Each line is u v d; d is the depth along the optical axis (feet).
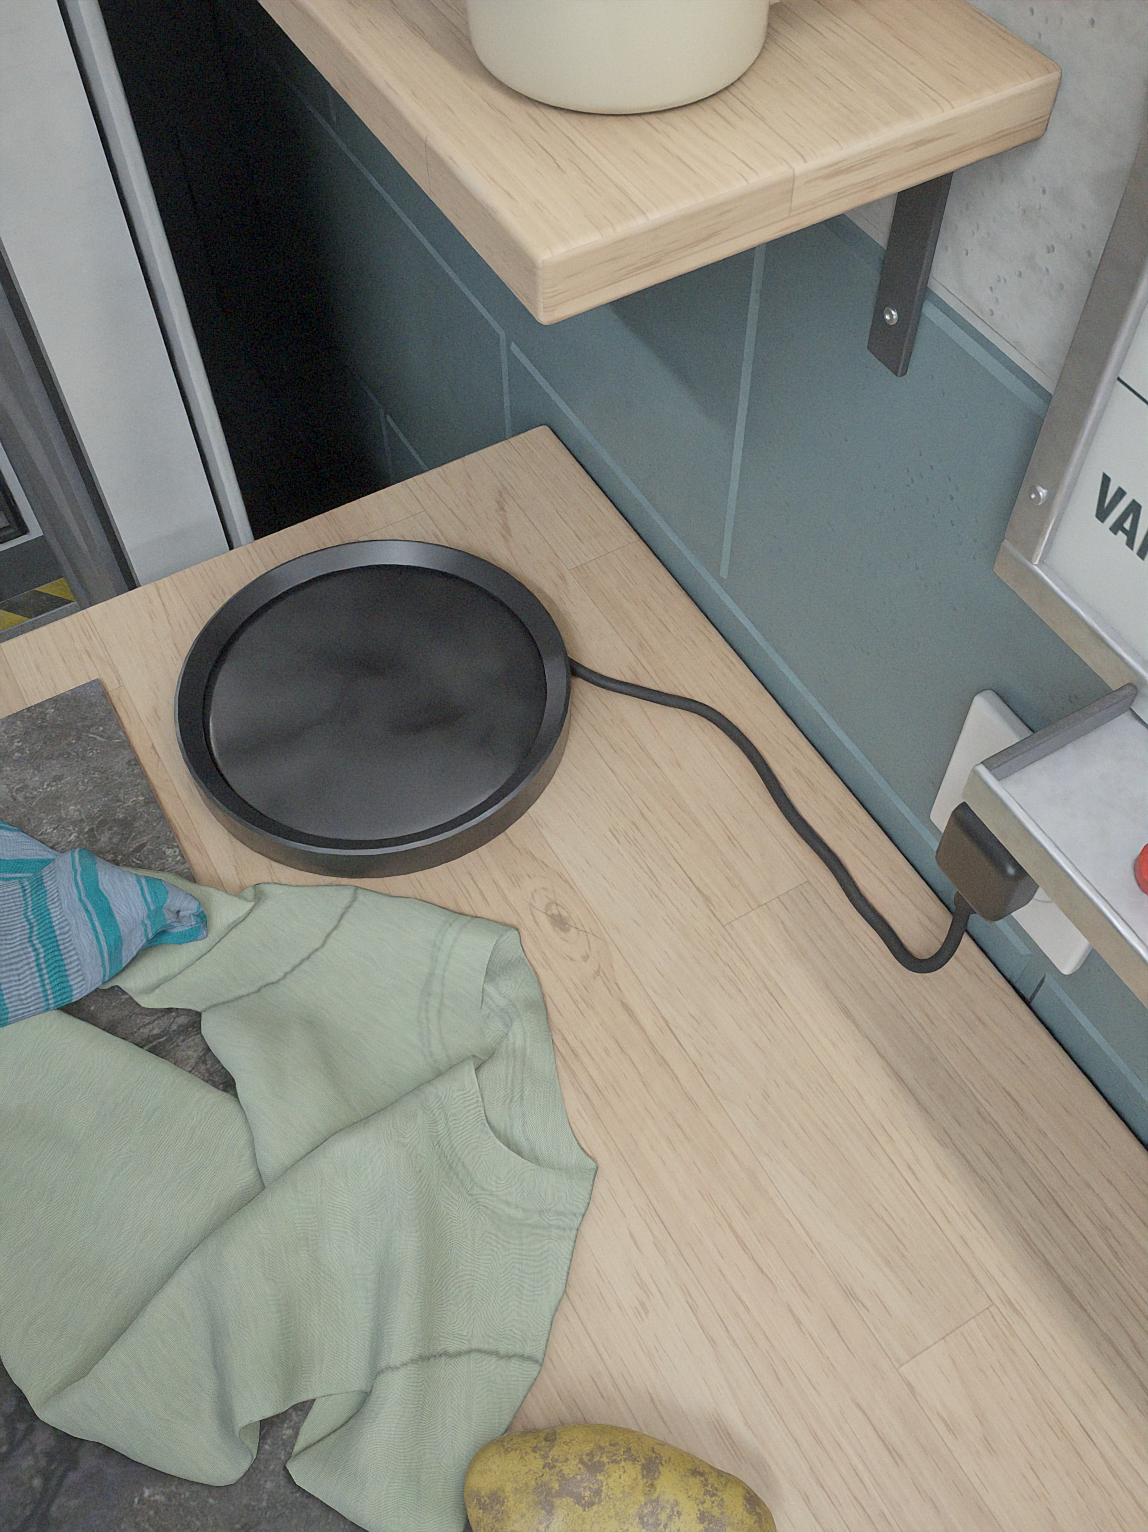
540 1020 1.833
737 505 2.046
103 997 1.870
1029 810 1.285
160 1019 1.851
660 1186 1.729
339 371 3.749
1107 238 1.201
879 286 1.477
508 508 2.390
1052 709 1.562
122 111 1.902
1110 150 1.158
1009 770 1.294
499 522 2.372
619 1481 1.445
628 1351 1.621
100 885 1.876
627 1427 1.576
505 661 2.134
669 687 2.169
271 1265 1.557
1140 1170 1.735
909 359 1.503
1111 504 1.267
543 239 1.024
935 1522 1.519
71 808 2.041
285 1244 1.575
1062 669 1.514
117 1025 1.847
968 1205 1.712
